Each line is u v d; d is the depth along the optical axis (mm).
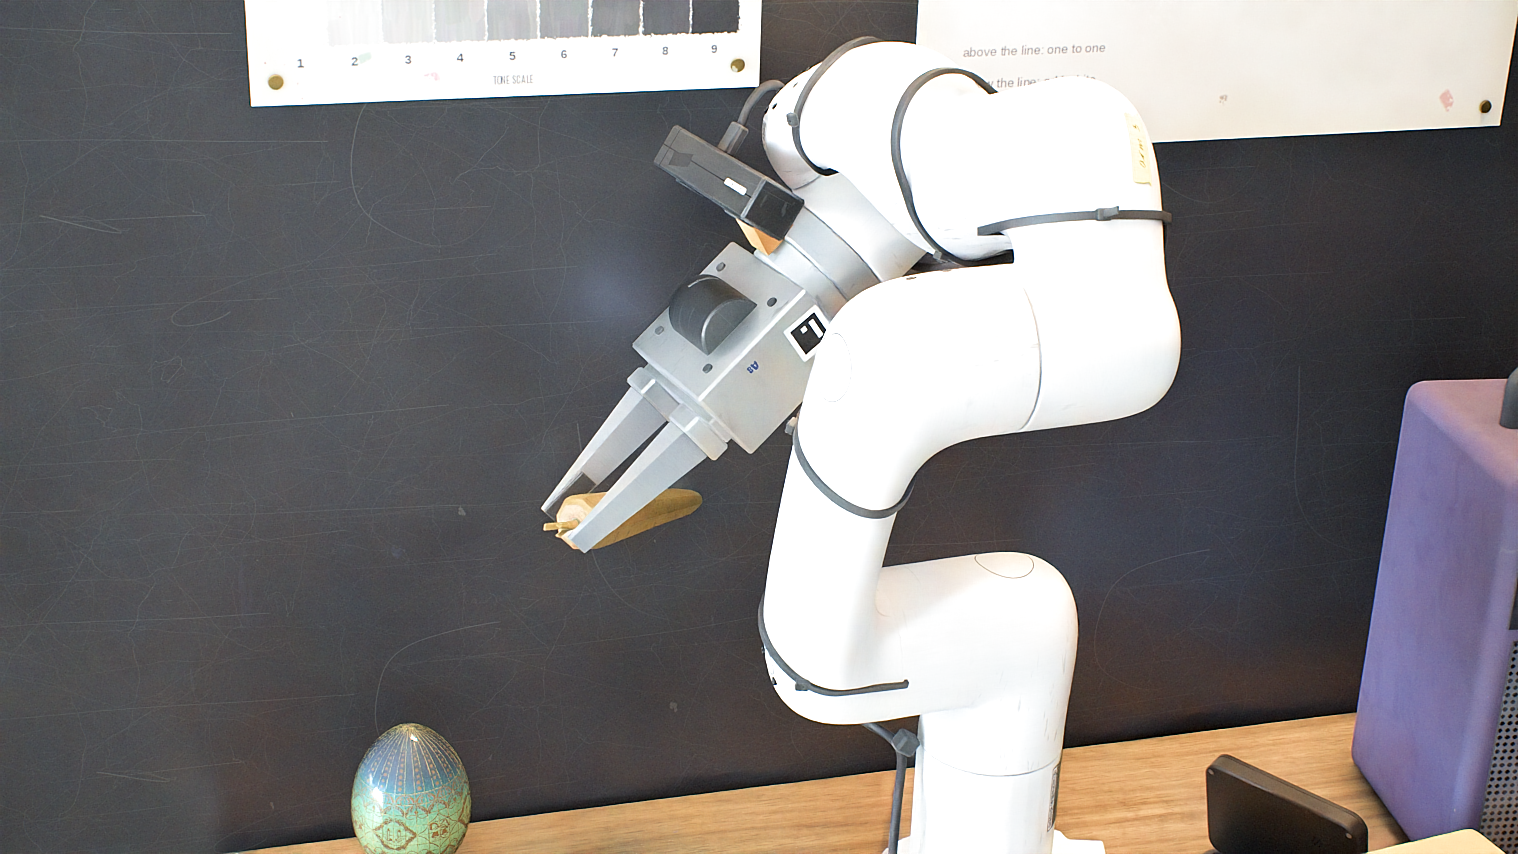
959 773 1187
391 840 1312
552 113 1304
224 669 1385
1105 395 1030
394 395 1345
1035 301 1014
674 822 1471
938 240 1150
